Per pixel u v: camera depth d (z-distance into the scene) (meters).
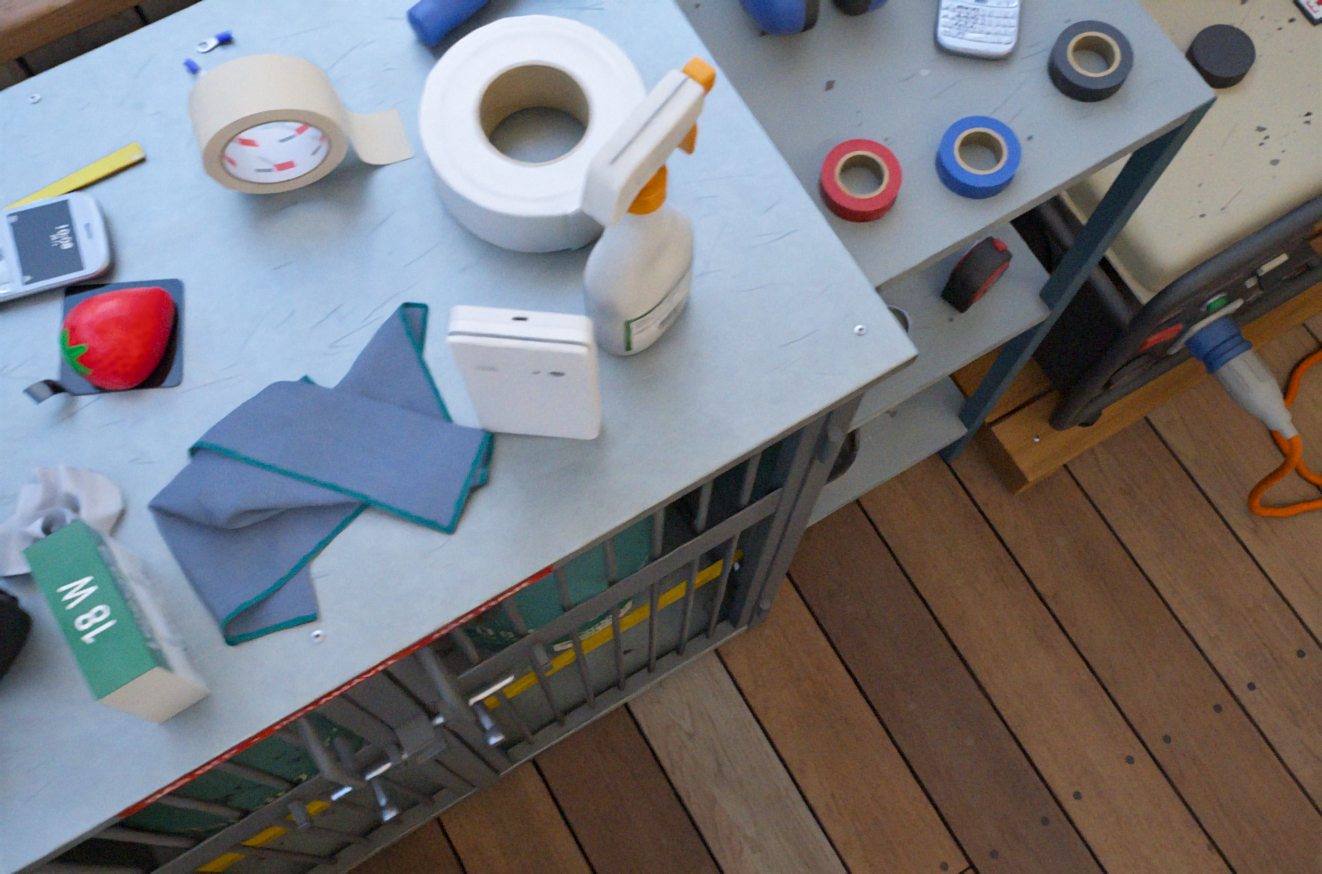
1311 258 1.878
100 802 0.821
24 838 0.815
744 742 1.798
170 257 0.938
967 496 1.911
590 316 0.883
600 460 0.893
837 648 1.841
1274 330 1.887
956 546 1.887
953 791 1.781
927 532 1.893
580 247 0.940
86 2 0.990
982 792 1.781
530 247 0.933
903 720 1.810
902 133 1.065
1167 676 1.832
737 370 0.914
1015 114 1.071
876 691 1.822
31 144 0.965
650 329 0.887
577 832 1.760
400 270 0.936
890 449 1.784
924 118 1.069
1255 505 1.842
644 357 0.917
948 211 1.043
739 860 1.750
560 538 0.875
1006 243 1.459
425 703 1.134
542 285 0.934
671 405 0.906
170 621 0.842
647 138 0.717
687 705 1.813
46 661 0.848
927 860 1.753
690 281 0.900
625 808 1.770
